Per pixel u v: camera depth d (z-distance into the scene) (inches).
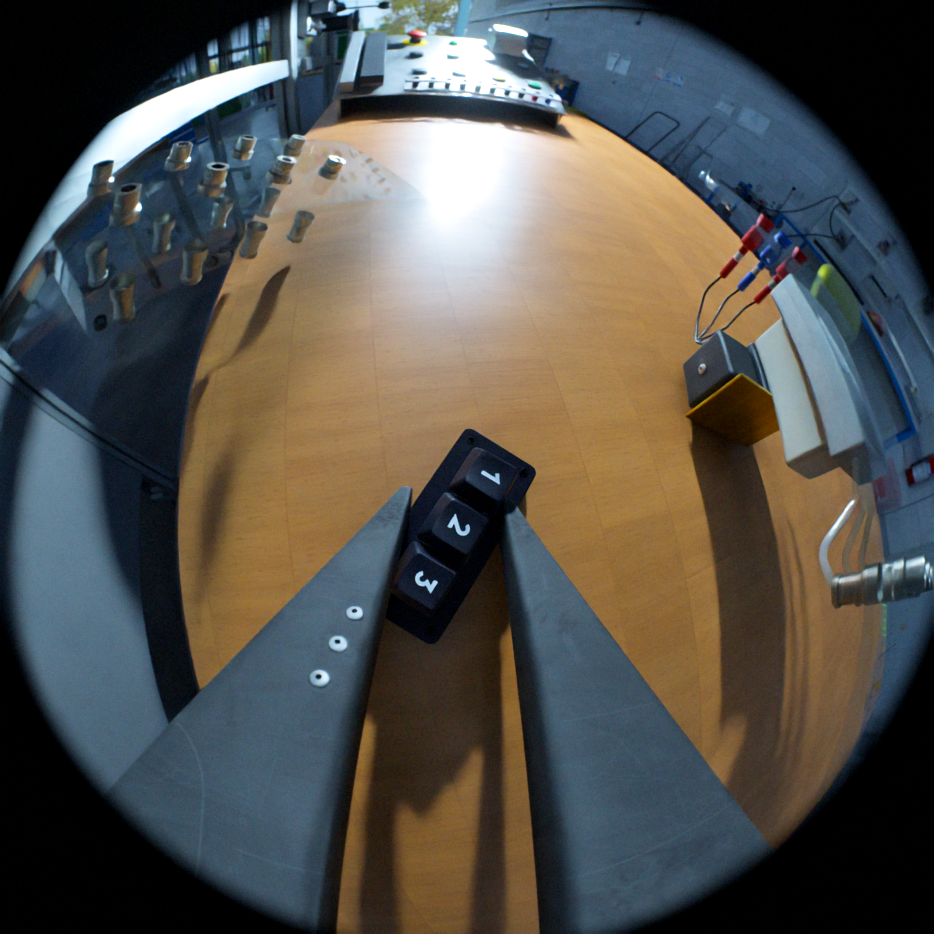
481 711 4.04
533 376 6.08
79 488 11.99
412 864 2.65
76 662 7.25
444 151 10.00
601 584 4.96
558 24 85.18
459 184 8.68
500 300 6.68
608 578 5.01
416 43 10.68
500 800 3.45
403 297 6.32
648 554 5.25
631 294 7.70
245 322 5.62
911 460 34.73
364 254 6.70
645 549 5.27
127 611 14.68
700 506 5.76
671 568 5.22
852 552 6.55
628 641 4.68
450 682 4.15
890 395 41.45
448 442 5.38
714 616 5.01
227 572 4.10
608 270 7.93
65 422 10.62
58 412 9.80
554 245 7.91
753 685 4.53
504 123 13.82
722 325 8.36
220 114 106.48
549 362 6.27
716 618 5.00
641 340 7.05
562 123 17.24
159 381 35.17
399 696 3.96
